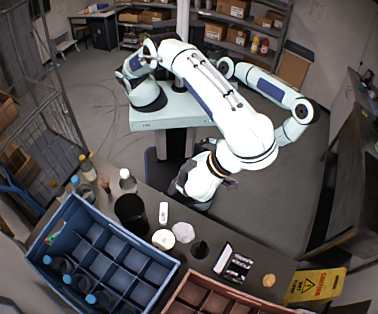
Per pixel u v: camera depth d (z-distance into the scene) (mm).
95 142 2224
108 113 2457
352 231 914
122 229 606
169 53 462
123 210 815
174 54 450
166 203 911
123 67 817
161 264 771
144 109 999
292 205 1906
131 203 810
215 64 2767
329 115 2672
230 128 384
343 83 2136
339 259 1395
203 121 1056
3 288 302
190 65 430
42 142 1993
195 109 1040
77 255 785
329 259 1408
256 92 2774
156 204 943
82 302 555
